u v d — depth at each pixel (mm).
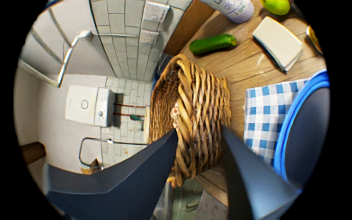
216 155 151
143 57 622
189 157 118
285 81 78
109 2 179
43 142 420
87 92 651
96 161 767
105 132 882
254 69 140
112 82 985
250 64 148
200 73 173
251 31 127
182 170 112
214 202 183
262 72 123
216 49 249
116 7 215
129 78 1032
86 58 548
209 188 195
